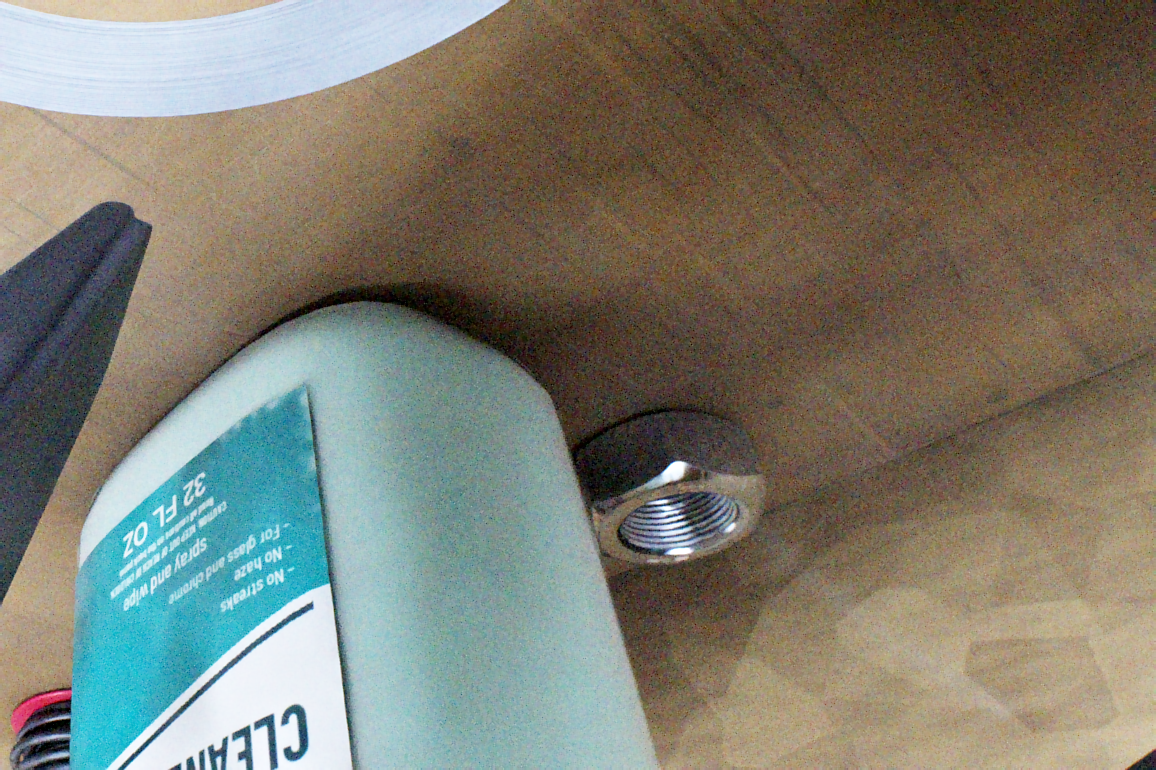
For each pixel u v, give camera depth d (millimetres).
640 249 212
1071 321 224
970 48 180
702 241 211
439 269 217
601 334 229
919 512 255
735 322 226
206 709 192
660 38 180
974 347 230
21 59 132
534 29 179
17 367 51
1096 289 217
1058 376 235
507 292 221
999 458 248
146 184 204
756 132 193
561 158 198
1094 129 191
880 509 261
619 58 183
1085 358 231
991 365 233
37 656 332
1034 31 178
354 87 188
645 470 238
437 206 206
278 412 209
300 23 127
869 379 237
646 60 183
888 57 182
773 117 190
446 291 221
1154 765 60
